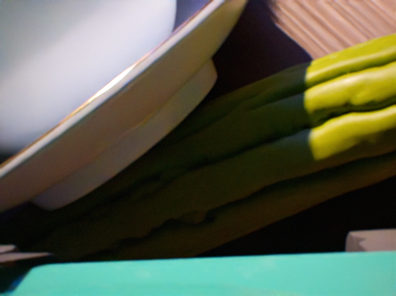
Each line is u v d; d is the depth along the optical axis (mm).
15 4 170
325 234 212
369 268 73
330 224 212
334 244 210
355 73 182
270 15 240
